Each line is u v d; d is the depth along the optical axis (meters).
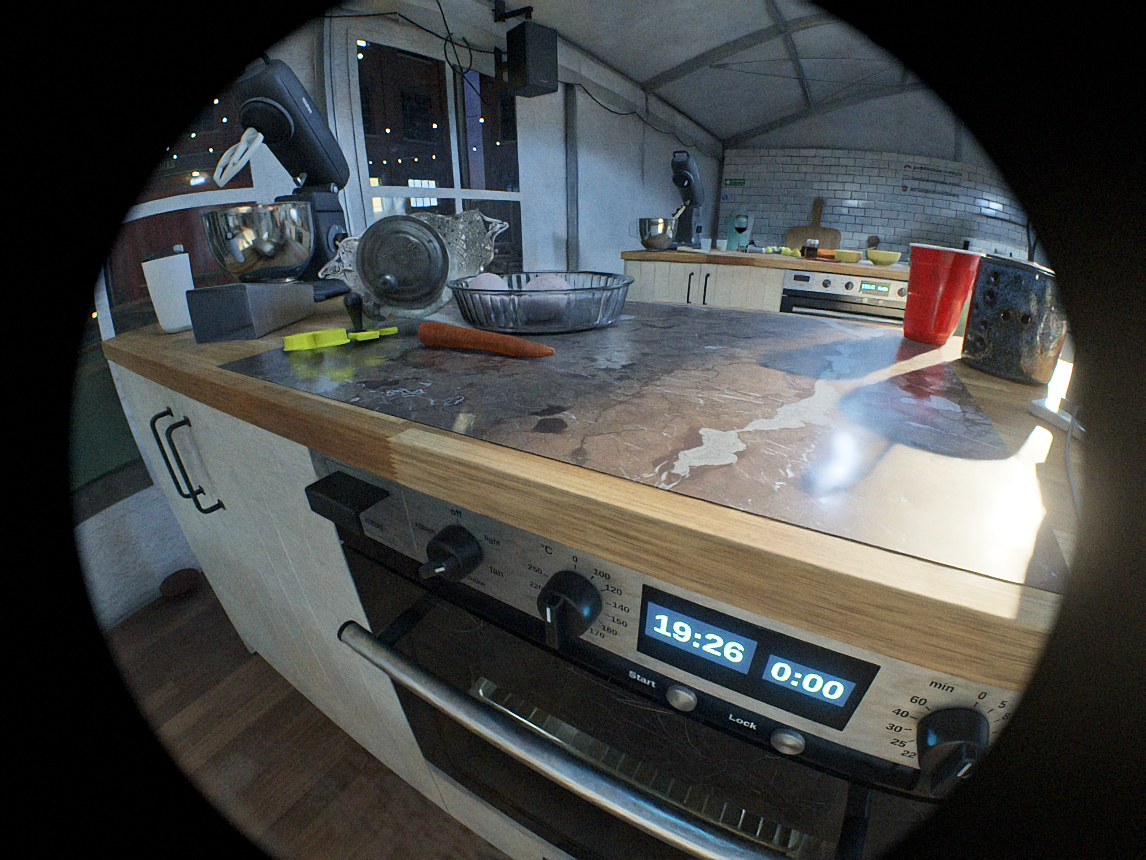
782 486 0.232
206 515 0.735
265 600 0.746
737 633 0.229
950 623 0.156
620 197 3.479
